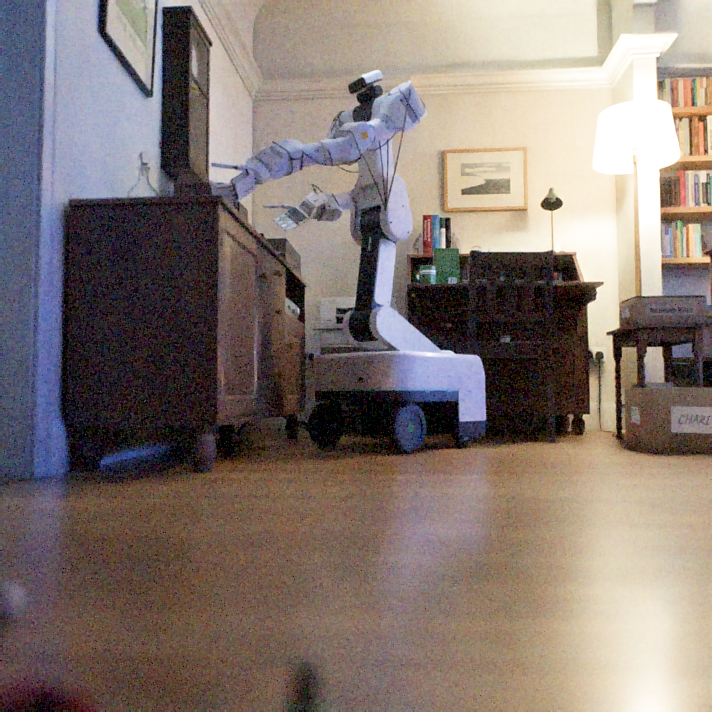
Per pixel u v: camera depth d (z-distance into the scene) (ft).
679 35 13.915
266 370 8.545
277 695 1.674
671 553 3.151
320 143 8.290
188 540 3.457
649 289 12.469
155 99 9.032
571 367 12.140
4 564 2.974
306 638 2.063
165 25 9.315
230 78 12.770
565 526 3.797
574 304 12.172
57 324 6.508
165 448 9.135
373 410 9.467
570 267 13.186
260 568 2.895
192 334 6.465
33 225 6.121
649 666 1.845
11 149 6.176
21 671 1.823
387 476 6.128
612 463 7.229
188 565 2.949
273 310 8.996
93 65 7.280
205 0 10.976
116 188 7.825
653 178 12.571
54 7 6.392
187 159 9.186
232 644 2.015
